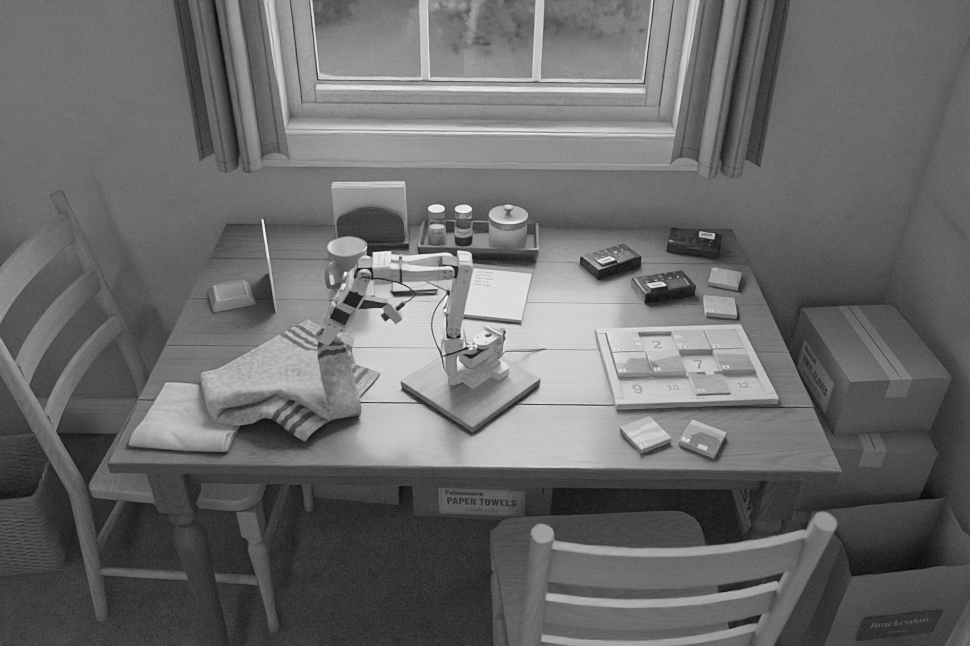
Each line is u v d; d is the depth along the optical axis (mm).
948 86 1946
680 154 1976
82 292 1871
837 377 1863
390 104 2049
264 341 1694
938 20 1862
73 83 1957
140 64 1931
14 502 1981
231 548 2222
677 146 1954
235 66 1765
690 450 1459
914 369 1842
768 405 1554
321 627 2037
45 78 1951
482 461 1434
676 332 1703
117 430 2554
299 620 2051
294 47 1969
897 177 2077
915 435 1897
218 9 1702
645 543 1680
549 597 1218
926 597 1753
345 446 1460
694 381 1581
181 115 2000
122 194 2119
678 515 1738
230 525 2283
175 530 1600
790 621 1967
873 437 1890
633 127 2038
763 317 1774
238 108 1813
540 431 1494
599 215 2143
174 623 2042
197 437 1454
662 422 1515
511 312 1767
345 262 1770
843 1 1840
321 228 2054
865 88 1950
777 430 1501
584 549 1115
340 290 1468
